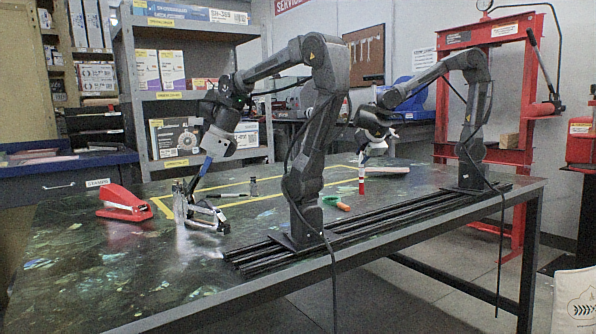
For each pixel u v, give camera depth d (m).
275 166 1.839
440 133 2.741
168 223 1.010
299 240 0.760
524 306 1.418
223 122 0.865
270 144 2.068
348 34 3.841
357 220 0.937
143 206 1.063
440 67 1.047
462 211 1.027
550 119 2.378
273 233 0.823
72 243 0.890
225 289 0.633
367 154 1.110
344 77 0.674
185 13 1.765
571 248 2.377
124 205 1.045
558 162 2.374
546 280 2.049
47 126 1.860
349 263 0.810
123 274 0.709
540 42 2.365
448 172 1.507
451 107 2.971
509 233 2.462
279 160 5.545
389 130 1.132
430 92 3.119
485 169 1.084
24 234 1.864
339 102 0.687
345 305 1.893
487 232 2.796
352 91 3.947
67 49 3.036
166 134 1.779
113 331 0.534
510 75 2.550
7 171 1.341
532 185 1.257
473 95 1.079
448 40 2.564
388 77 3.491
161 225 0.995
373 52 3.577
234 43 2.317
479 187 1.098
